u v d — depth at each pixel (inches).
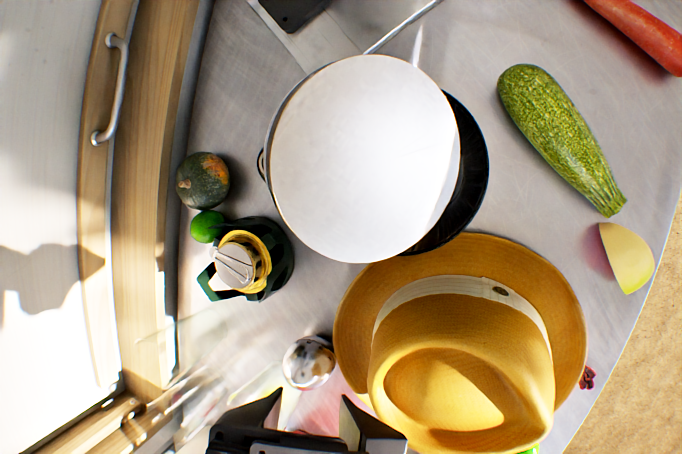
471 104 11.66
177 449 22.89
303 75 13.41
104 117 13.63
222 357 17.43
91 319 15.22
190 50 14.44
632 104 9.65
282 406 16.76
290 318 15.52
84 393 15.45
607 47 9.56
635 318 10.74
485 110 11.55
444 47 11.56
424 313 10.48
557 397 11.72
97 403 16.50
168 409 18.50
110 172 15.51
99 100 13.04
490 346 8.64
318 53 12.54
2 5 7.33
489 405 9.21
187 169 13.69
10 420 10.39
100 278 15.57
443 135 6.44
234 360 17.18
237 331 16.70
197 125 15.41
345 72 5.23
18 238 10.87
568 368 11.62
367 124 5.70
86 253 14.40
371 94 5.55
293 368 12.74
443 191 6.89
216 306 16.85
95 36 11.80
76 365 14.85
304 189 5.62
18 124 9.79
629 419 41.34
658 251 10.11
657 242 10.08
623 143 10.04
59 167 12.37
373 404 10.32
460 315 9.93
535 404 8.31
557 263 11.58
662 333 38.24
